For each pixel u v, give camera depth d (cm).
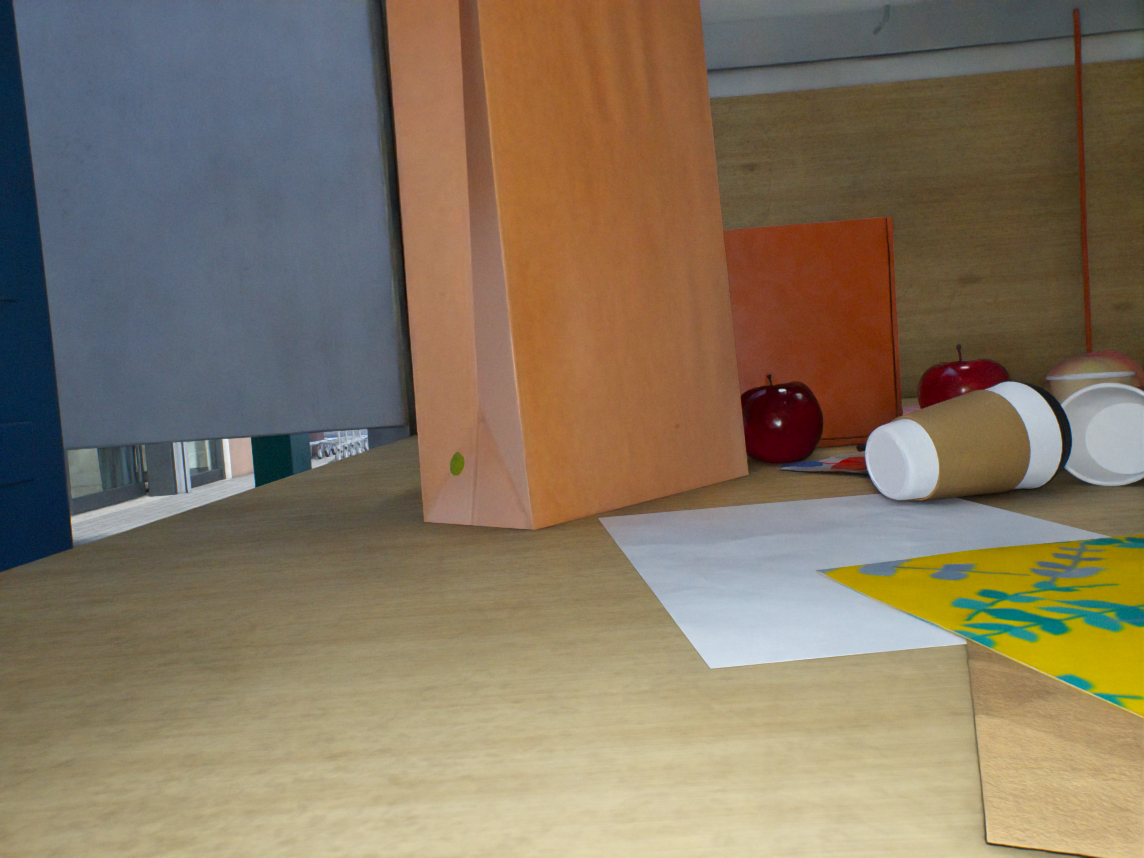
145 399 165.7
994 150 169.2
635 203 63.6
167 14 161.8
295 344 163.6
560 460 56.1
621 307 61.7
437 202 58.3
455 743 23.0
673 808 18.8
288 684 28.7
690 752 21.4
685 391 66.8
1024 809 17.5
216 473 817.0
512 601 37.1
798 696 24.5
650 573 40.2
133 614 40.1
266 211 162.6
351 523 62.4
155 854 18.7
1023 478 53.1
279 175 162.2
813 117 169.6
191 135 162.7
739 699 24.6
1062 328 170.6
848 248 89.5
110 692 29.4
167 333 164.8
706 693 25.2
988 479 52.4
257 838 18.9
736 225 170.9
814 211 170.5
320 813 19.8
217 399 165.0
